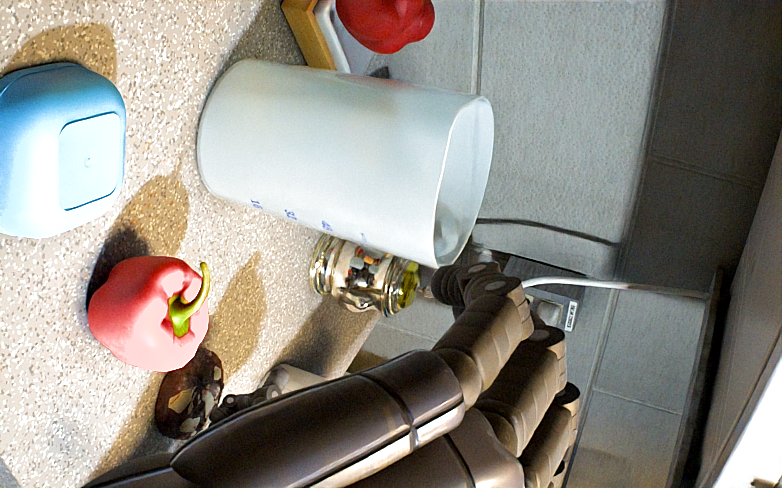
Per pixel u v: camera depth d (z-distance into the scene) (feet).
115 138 1.442
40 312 1.560
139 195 1.793
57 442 1.703
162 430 2.120
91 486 0.453
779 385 1.572
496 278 0.690
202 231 2.094
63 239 1.578
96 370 1.793
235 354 2.451
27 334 1.535
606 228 3.039
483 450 0.547
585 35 2.575
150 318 1.612
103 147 1.416
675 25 2.404
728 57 2.385
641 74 2.571
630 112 2.681
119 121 1.435
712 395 2.451
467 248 3.443
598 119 2.757
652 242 2.982
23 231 1.339
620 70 2.598
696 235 2.870
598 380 3.584
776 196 2.172
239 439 0.481
